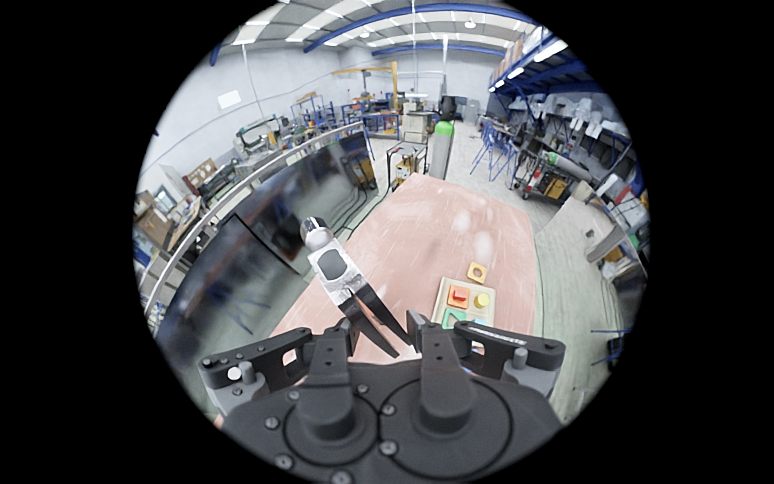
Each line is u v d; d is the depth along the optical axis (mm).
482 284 382
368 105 3705
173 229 767
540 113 2626
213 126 2444
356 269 88
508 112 7007
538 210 1830
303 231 116
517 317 298
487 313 309
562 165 1229
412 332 86
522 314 300
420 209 605
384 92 7556
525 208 1858
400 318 344
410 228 539
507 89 4598
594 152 991
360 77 7238
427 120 3939
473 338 53
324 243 104
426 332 64
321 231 115
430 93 6664
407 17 2116
